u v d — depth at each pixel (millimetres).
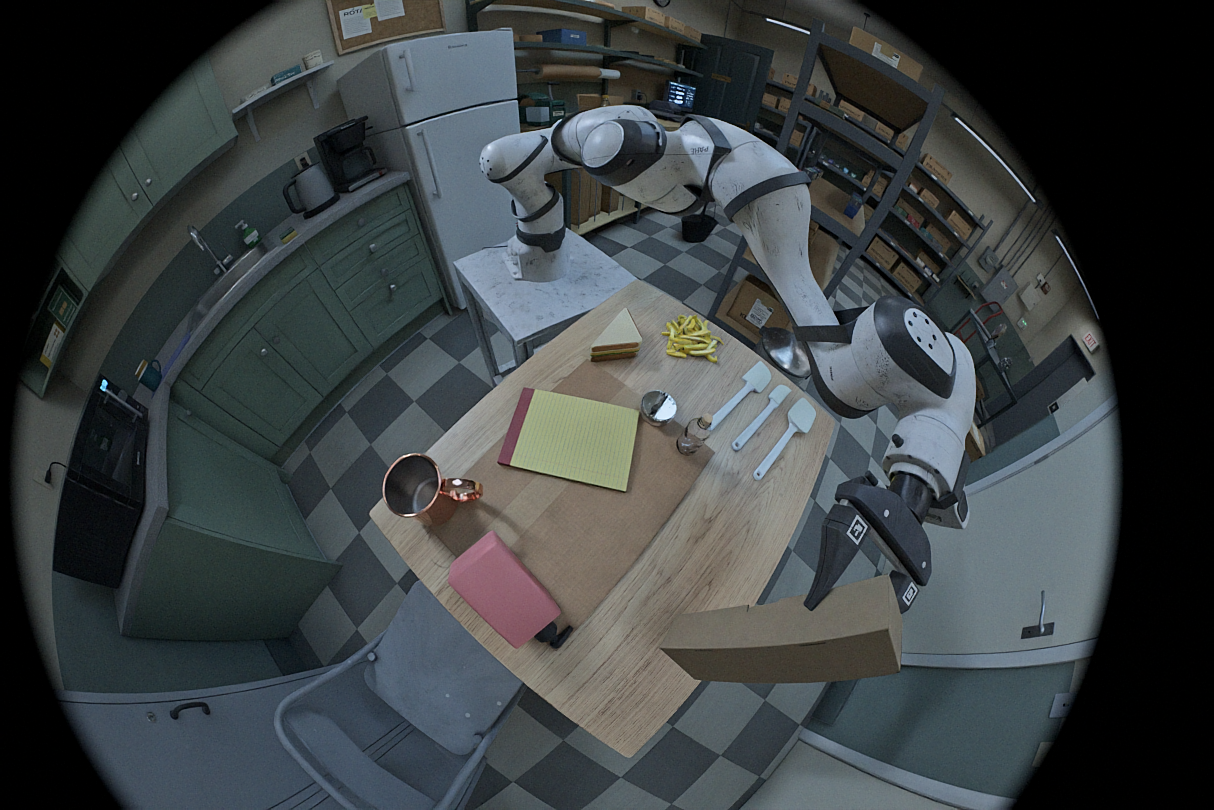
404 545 468
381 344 1442
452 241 1197
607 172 267
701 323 600
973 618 380
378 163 826
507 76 579
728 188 216
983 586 393
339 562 1136
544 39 597
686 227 1808
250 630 761
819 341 260
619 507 485
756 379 568
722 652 252
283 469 1227
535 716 966
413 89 426
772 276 277
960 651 369
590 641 421
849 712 711
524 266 684
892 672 127
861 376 209
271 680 455
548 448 510
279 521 917
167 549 353
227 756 177
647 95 1435
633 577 453
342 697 639
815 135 1503
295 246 663
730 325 1404
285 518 975
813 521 1209
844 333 211
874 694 658
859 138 277
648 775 858
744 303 1293
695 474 503
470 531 473
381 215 880
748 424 542
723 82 1152
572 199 1561
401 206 911
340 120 574
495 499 490
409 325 1511
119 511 212
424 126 621
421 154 725
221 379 724
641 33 723
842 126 285
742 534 471
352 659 575
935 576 697
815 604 193
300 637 1020
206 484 583
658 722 372
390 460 1321
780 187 176
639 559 462
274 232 740
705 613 311
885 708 554
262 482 963
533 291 707
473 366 1491
